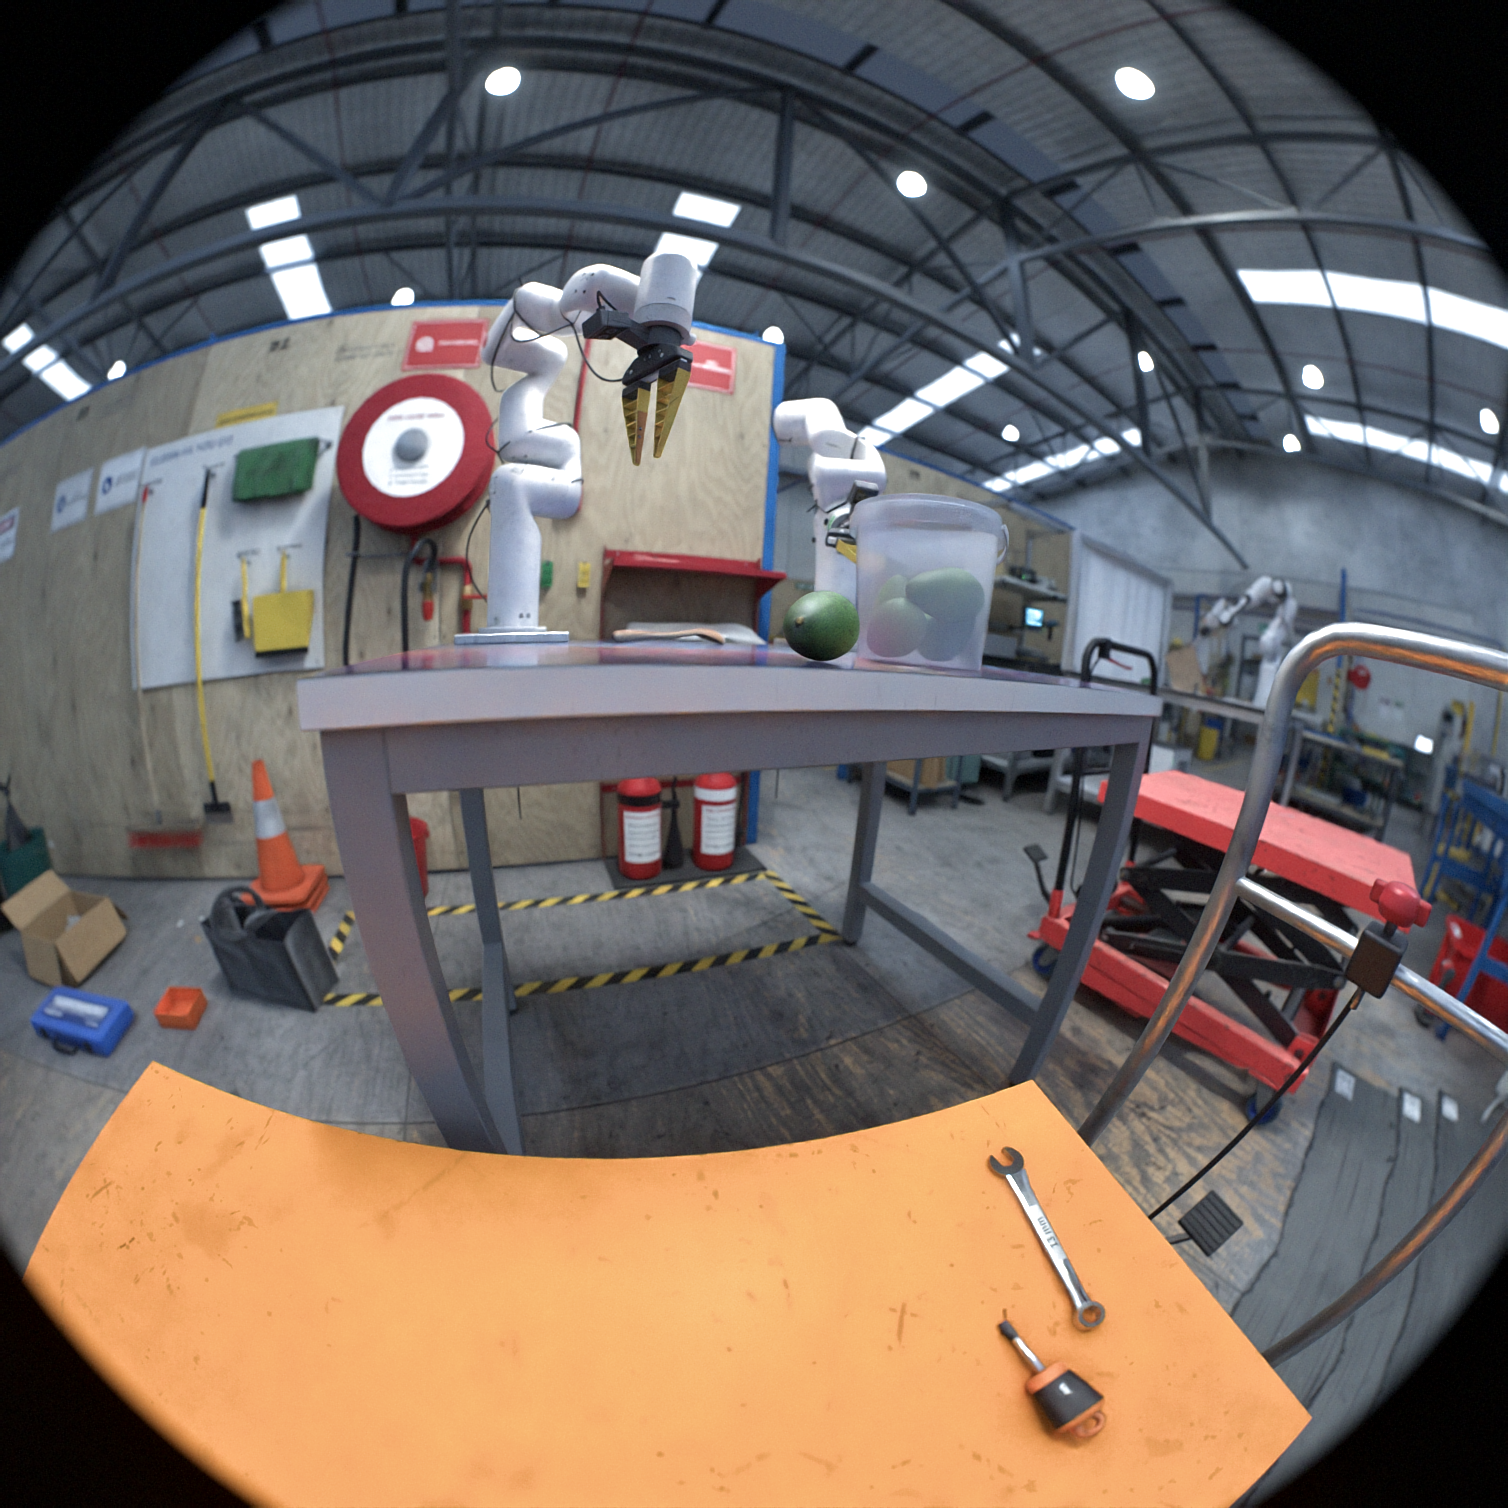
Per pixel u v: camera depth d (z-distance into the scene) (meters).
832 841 2.319
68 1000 0.378
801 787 3.123
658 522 1.738
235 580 1.105
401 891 0.294
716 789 1.851
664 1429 0.105
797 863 2.075
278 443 1.006
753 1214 0.267
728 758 0.378
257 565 1.136
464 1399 0.092
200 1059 0.581
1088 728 0.596
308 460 1.079
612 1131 0.802
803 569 5.308
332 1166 0.218
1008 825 2.613
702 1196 0.279
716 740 0.371
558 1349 0.147
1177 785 1.111
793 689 0.376
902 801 2.953
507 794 1.761
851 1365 0.151
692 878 1.869
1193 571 6.968
